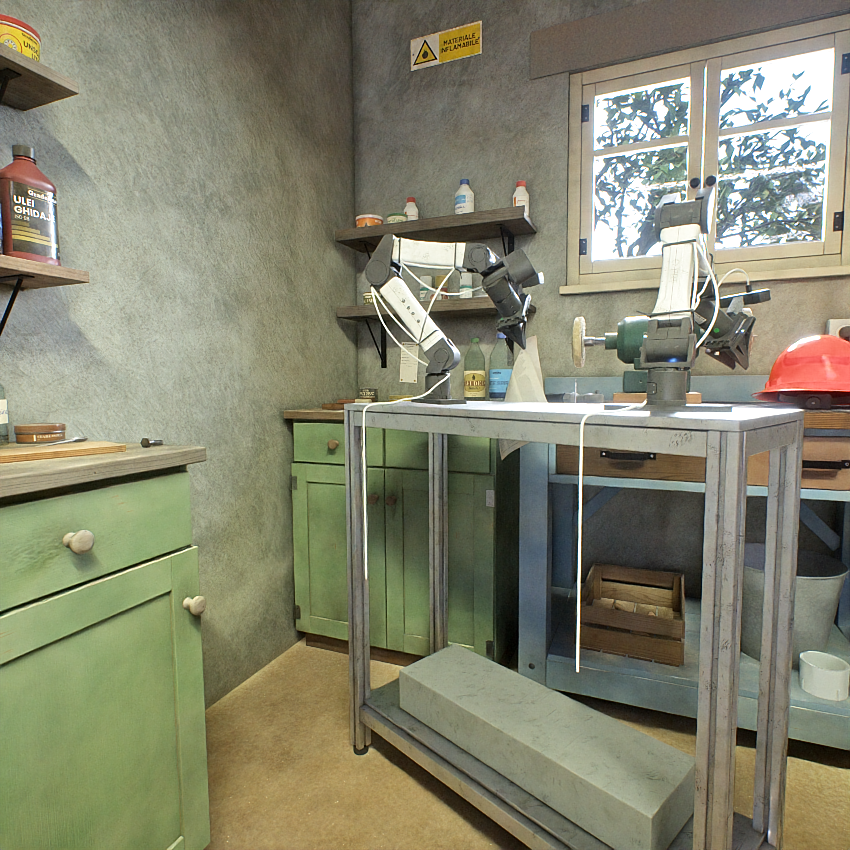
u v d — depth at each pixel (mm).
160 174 1435
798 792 1287
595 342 1597
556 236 2047
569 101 2012
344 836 1172
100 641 844
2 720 718
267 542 1876
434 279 2249
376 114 2292
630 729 1133
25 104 1094
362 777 1347
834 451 1250
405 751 1276
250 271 1763
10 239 1013
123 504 866
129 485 876
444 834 1175
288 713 1611
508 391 1426
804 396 1286
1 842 721
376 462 1785
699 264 1150
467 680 1324
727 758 754
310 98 2042
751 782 1320
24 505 729
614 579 2063
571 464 1484
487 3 2079
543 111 2030
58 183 1192
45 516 755
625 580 1889
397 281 1334
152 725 938
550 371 2095
